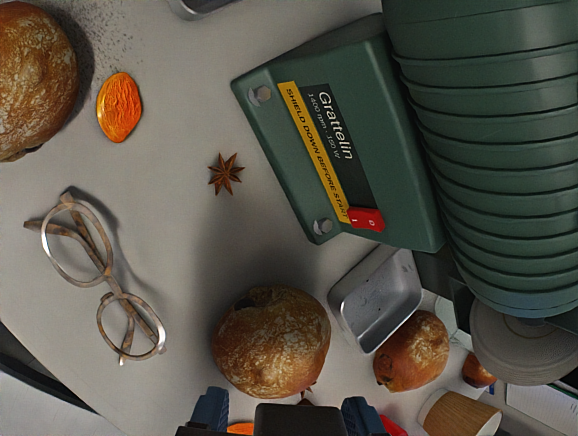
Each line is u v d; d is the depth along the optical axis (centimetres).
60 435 38.3
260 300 30.2
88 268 23.9
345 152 25.1
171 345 28.7
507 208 16.4
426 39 14.0
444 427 48.1
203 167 26.8
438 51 13.9
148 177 24.9
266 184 29.9
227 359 27.6
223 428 17.8
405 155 21.9
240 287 30.8
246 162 28.5
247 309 29.0
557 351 22.7
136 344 27.0
